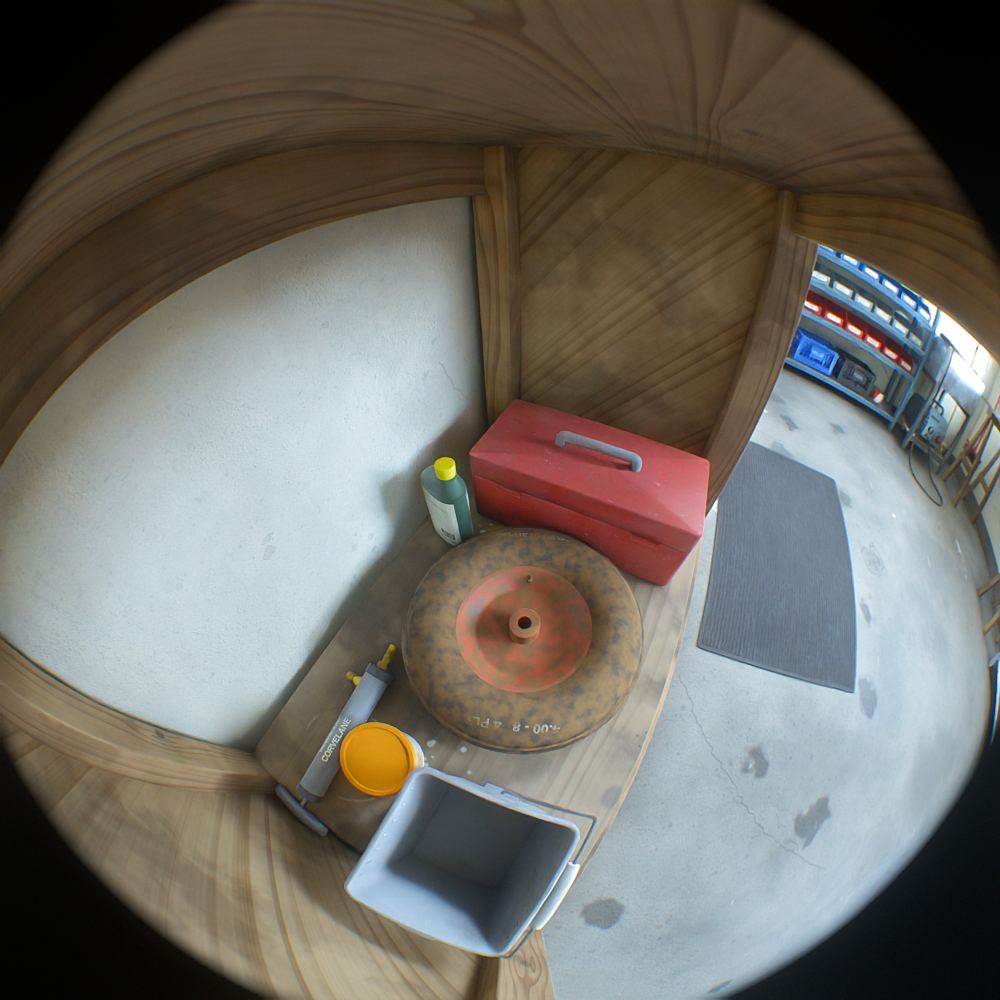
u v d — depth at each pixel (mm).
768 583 751
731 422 553
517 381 789
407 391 593
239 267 245
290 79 54
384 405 552
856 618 615
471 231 558
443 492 558
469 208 520
